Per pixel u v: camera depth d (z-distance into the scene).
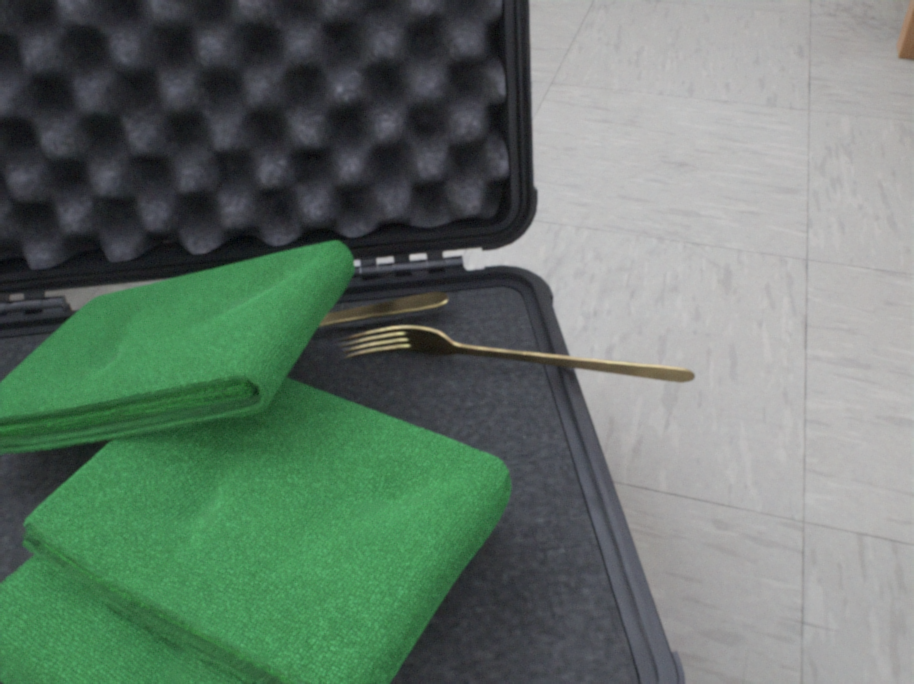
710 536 0.569
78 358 0.447
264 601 0.338
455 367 0.519
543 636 0.386
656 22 1.218
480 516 0.377
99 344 0.461
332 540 0.363
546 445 0.471
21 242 0.559
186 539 0.367
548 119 1.010
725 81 1.072
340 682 0.313
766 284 0.767
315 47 0.521
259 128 0.558
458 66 0.551
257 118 0.551
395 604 0.337
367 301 0.569
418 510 0.377
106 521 0.369
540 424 0.483
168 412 0.402
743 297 0.754
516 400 0.497
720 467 0.613
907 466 0.609
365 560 0.355
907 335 0.712
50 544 0.371
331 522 0.372
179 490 0.383
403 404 0.497
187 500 0.382
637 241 0.821
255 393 0.390
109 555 0.356
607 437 0.636
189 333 0.429
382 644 0.326
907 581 0.540
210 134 0.539
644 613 0.386
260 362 0.382
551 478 0.454
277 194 0.578
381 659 0.323
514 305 0.562
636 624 0.388
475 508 0.378
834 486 0.597
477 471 0.394
